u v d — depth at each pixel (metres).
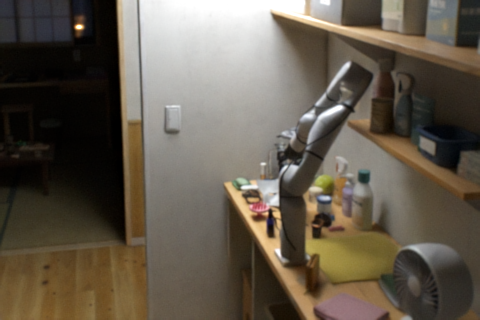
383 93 2.350
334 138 2.314
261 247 2.543
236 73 3.141
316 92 3.240
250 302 3.153
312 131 2.324
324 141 2.299
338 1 2.306
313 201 2.951
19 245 4.537
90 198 5.382
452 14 1.776
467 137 1.977
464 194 1.728
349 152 2.993
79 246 4.510
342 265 2.362
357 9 2.283
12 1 6.712
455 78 2.109
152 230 3.237
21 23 6.775
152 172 3.171
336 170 2.950
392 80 2.358
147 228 3.222
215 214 3.282
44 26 6.823
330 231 2.655
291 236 2.350
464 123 2.072
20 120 6.988
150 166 3.163
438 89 2.212
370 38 2.023
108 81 6.570
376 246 2.516
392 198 2.589
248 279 3.169
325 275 2.299
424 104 2.109
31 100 6.963
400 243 2.544
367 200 2.630
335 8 2.337
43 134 6.684
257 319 2.836
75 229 4.784
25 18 6.771
